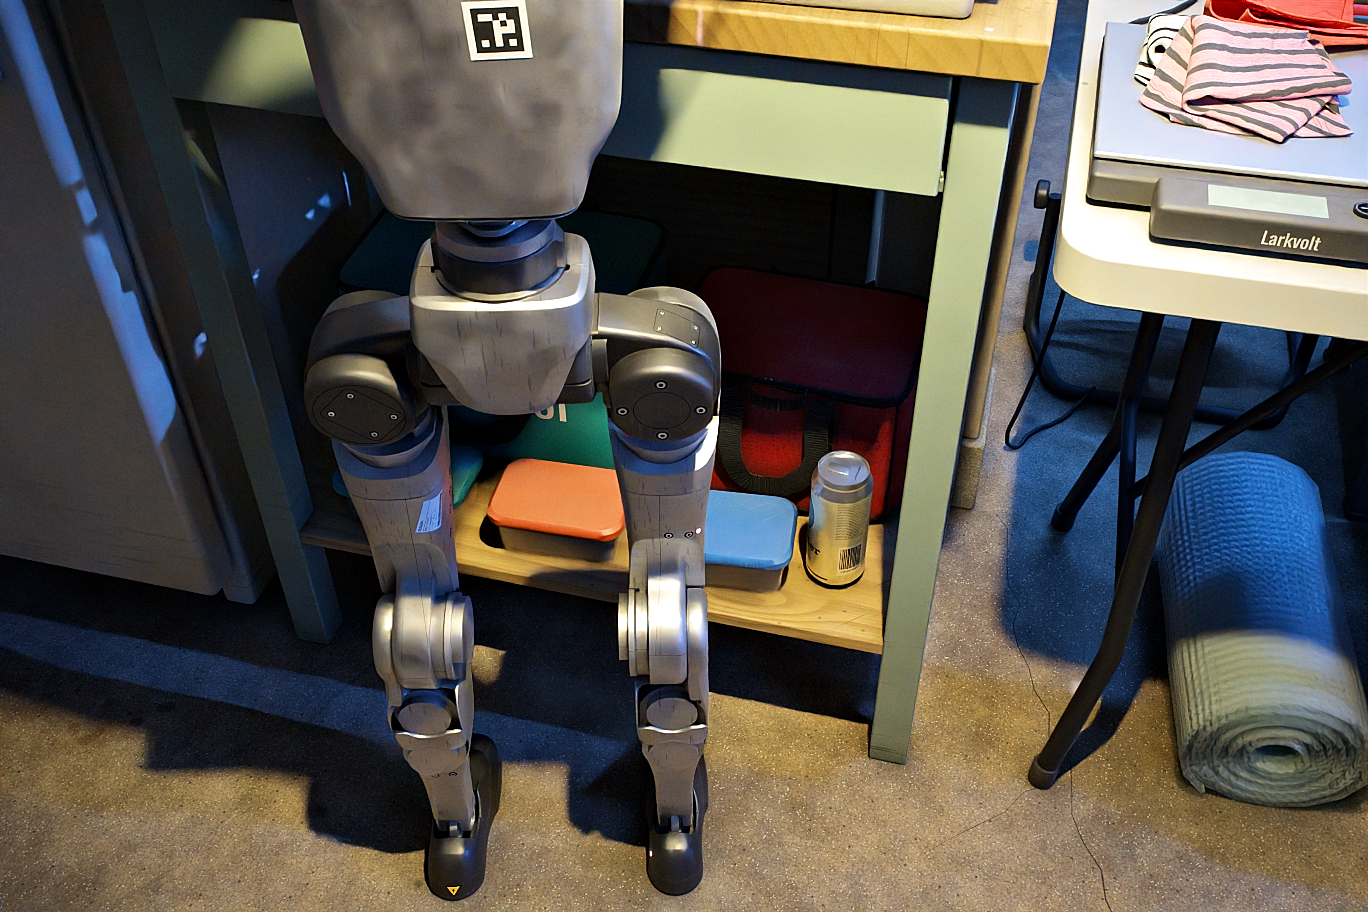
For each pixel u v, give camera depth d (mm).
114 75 1309
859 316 1564
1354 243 1026
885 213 1649
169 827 1537
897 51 1007
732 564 1481
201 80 1199
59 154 1256
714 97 1082
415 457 1144
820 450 1510
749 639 1736
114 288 1360
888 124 1059
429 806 1554
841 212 1783
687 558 1252
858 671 1697
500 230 950
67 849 1518
